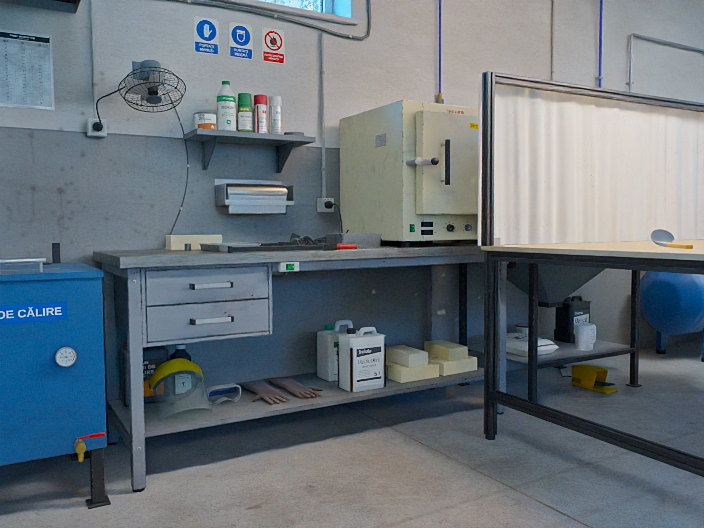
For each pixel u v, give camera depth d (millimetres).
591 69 4256
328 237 2841
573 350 3537
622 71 4420
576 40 4169
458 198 2847
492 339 2705
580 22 4181
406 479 2316
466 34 3694
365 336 2826
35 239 2591
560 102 2944
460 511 2054
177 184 2877
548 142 2913
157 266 2187
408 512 2050
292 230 3181
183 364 2479
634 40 4471
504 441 2714
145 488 2253
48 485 2286
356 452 2596
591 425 2242
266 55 3065
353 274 3376
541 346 3384
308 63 3184
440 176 2789
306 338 3249
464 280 3639
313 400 2665
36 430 2003
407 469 2411
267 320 2439
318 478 2331
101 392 2097
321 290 3281
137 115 2774
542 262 2420
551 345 3420
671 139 3360
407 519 2001
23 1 2525
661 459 2002
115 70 2719
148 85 2552
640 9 4489
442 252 2823
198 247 2776
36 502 2145
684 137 3424
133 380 2192
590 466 2428
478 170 2716
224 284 2307
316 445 2682
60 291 2020
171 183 2863
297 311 3216
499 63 3835
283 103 3124
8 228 2540
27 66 2545
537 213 2892
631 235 3236
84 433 2076
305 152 3198
